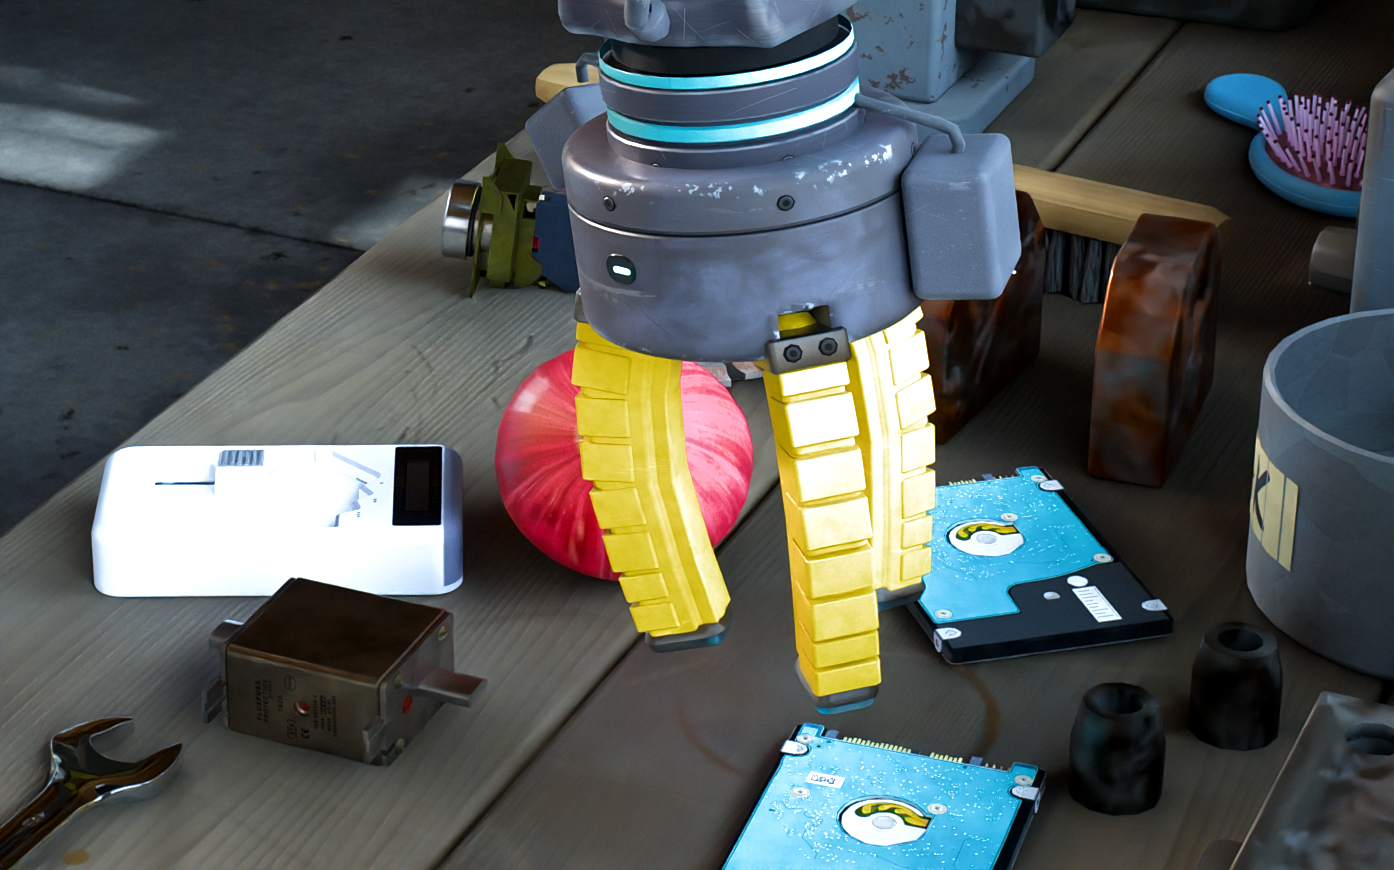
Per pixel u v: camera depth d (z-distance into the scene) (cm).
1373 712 73.3
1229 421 113.5
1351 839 68.9
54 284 317.1
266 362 118.2
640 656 100.0
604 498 89.9
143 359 302.4
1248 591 103.2
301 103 358.4
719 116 82.9
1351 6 150.0
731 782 93.8
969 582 102.5
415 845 91.1
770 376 84.1
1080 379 116.5
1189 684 98.3
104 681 98.9
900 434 90.7
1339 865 68.0
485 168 133.9
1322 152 130.7
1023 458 111.2
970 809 91.3
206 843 91.3
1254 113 136.2
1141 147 135.4
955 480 109.8
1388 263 111.5
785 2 82.0
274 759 95.1
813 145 83.5
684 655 100.0
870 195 83.3
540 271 122.8
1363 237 111.7
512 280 123.7
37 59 370.9
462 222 121.7
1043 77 142.5
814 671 86.0
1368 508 96.6
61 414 292.6
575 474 100.7
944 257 83.9
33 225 329.7
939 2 133.8
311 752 95.4
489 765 94.7
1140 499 108.6
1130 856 90.4
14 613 102.5
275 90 361.9
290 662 94.7
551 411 101.7
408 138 349.3
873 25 135.2
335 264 320.7
